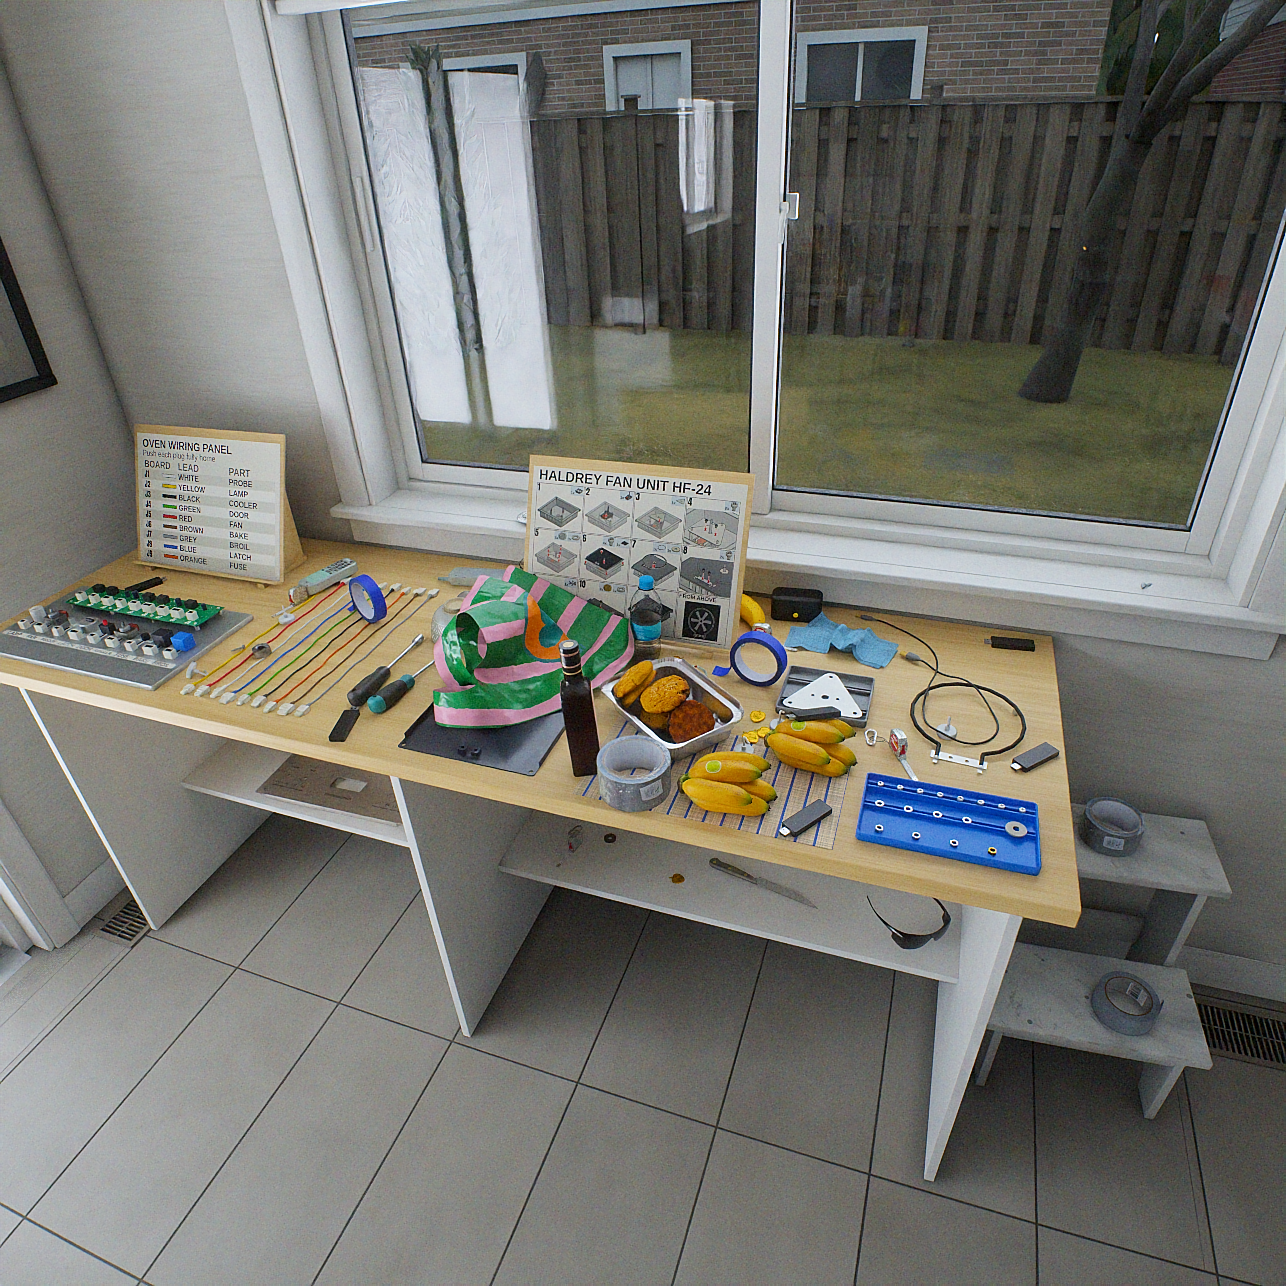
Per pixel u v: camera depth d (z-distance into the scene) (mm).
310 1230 1509
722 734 1319
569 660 1171
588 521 1576
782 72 1316
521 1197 1551
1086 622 1508
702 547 1514
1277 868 1656
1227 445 1417
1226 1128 1591
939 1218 1490
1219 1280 1376
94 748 1867
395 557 1943
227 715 1441
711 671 1500
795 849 1133
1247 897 1715
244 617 1707
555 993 1924
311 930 2098
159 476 1894
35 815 1972
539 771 1288
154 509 1916
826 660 1516
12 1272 1447
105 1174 1597
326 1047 1824
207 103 1544
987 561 1585
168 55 1517
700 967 1969
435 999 1920
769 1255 1452
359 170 1631
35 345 1782
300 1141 1649
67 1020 1892
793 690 1435
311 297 1681
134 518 2118
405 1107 1705
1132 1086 1676
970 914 1543
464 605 1489
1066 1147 1582
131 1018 1894
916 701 1381
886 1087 1704
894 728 1292
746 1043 1801
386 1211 1535
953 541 1629
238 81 1502
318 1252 1477
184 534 1899
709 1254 1458
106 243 1791
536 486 1598
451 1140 1645
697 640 1548
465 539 1882
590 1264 1451
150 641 1637
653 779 1181
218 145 1583
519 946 2030
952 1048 1474
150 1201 1554
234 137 1563
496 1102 1709
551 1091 1726
